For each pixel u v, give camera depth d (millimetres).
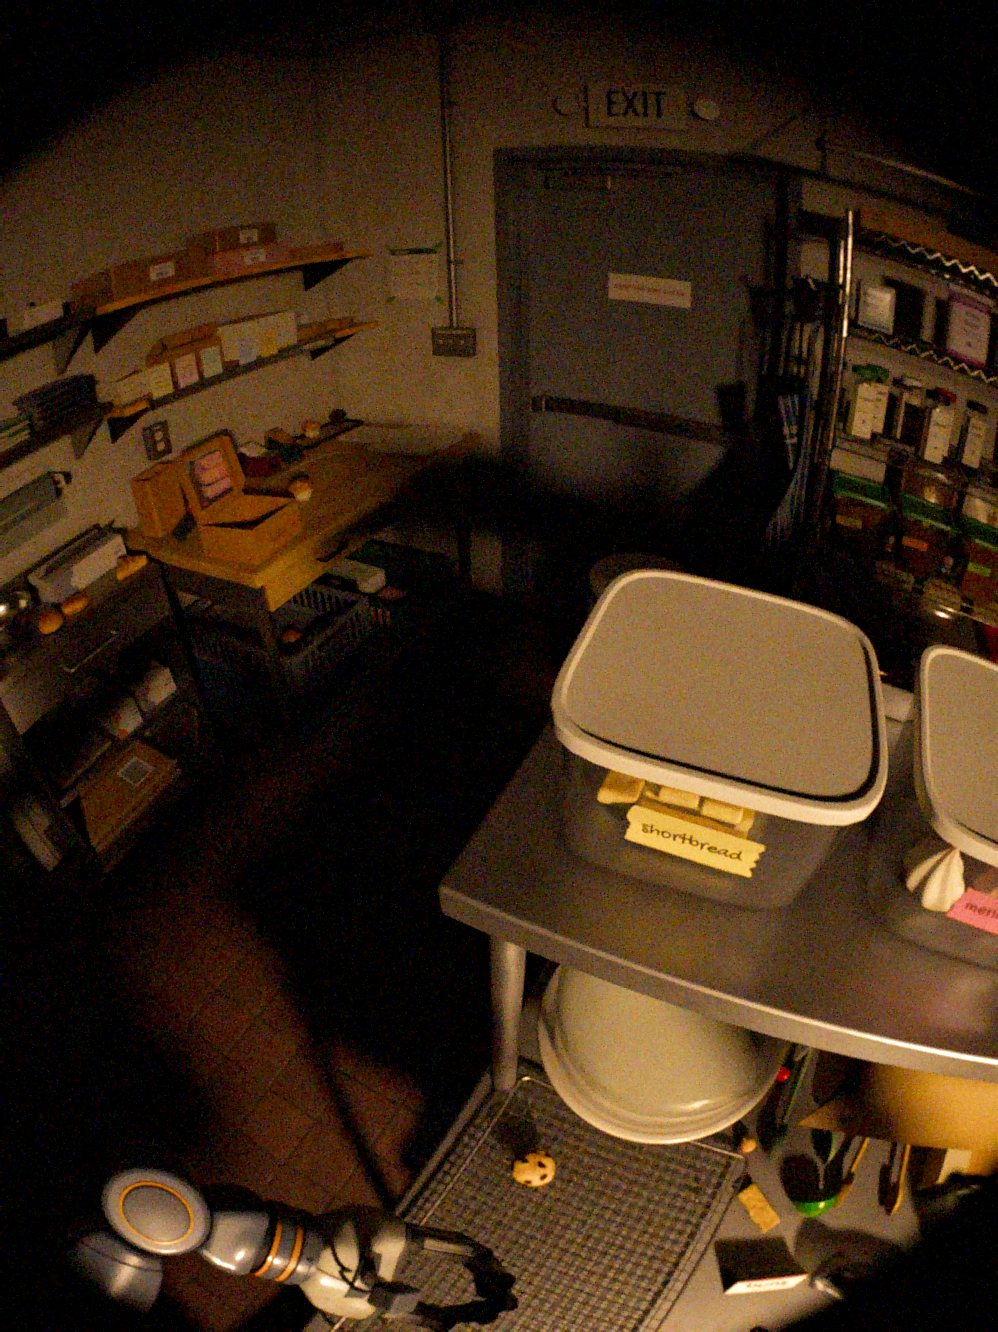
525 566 2805
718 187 1485
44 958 1606
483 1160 552
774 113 1133
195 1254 956
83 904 1792
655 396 2101
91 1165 1097
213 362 1641
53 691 1431
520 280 2012
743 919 313
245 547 1589
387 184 1879
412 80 1518
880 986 266
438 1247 282
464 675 2679
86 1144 1145
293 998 1601
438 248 1993
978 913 240
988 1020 229
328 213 2054
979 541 1264
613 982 316
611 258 1840
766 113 1147
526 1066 661
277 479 2104
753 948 298
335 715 2163
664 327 1920
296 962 1692
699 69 1129
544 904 330
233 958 1689
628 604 372
